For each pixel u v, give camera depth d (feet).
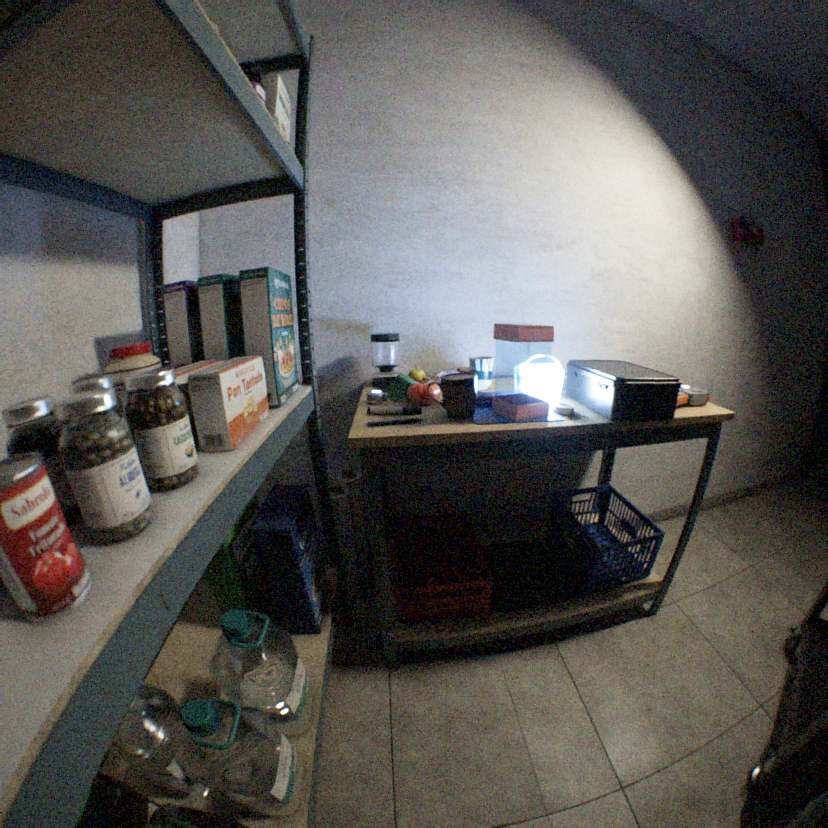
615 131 3.420
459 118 3.351
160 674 1.932
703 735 1.685
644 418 2.412
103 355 2.116
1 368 1.118
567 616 3.205
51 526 0.498
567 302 4.130
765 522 4.525
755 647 2.349
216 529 1.122
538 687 2.811
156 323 2.738
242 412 1.671
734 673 2.180
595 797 1.516
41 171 1.039
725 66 2.801
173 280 3.102
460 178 3.603
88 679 0.381
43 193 1.182
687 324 4.318
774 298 4.273
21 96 0.447
